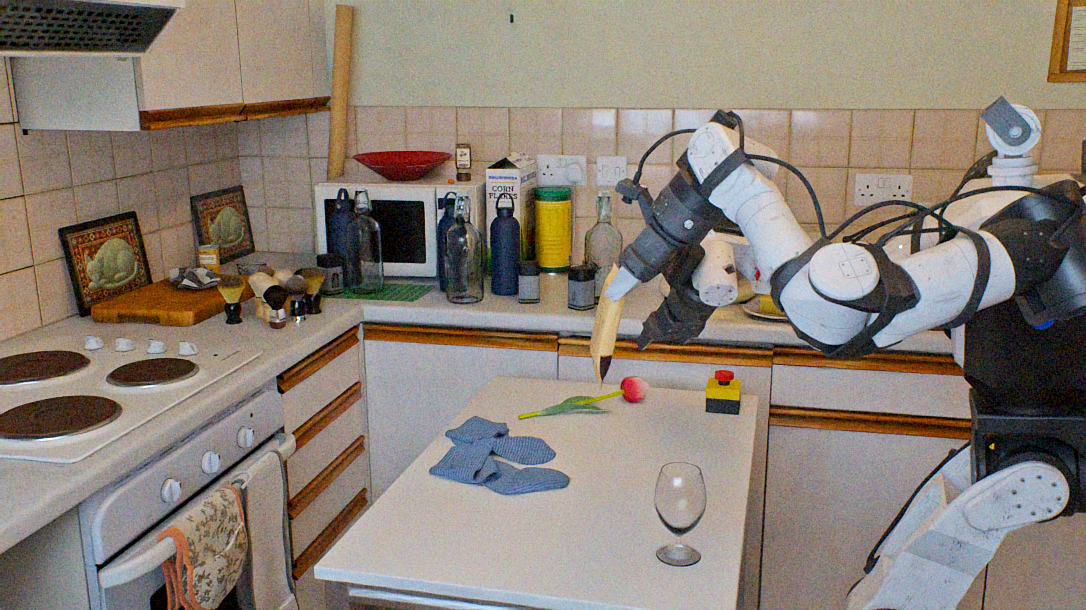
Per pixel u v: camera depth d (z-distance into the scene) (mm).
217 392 1782
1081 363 1316
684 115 2692
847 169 2636
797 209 2688
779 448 2282
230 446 1836
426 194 2582
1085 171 1468
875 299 1103
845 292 1101
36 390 1772
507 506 1606
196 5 2213
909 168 2602
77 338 2127
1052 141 2512
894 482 2243
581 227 2831
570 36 2713
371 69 2858
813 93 2613
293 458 2115
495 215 2660
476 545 1478
